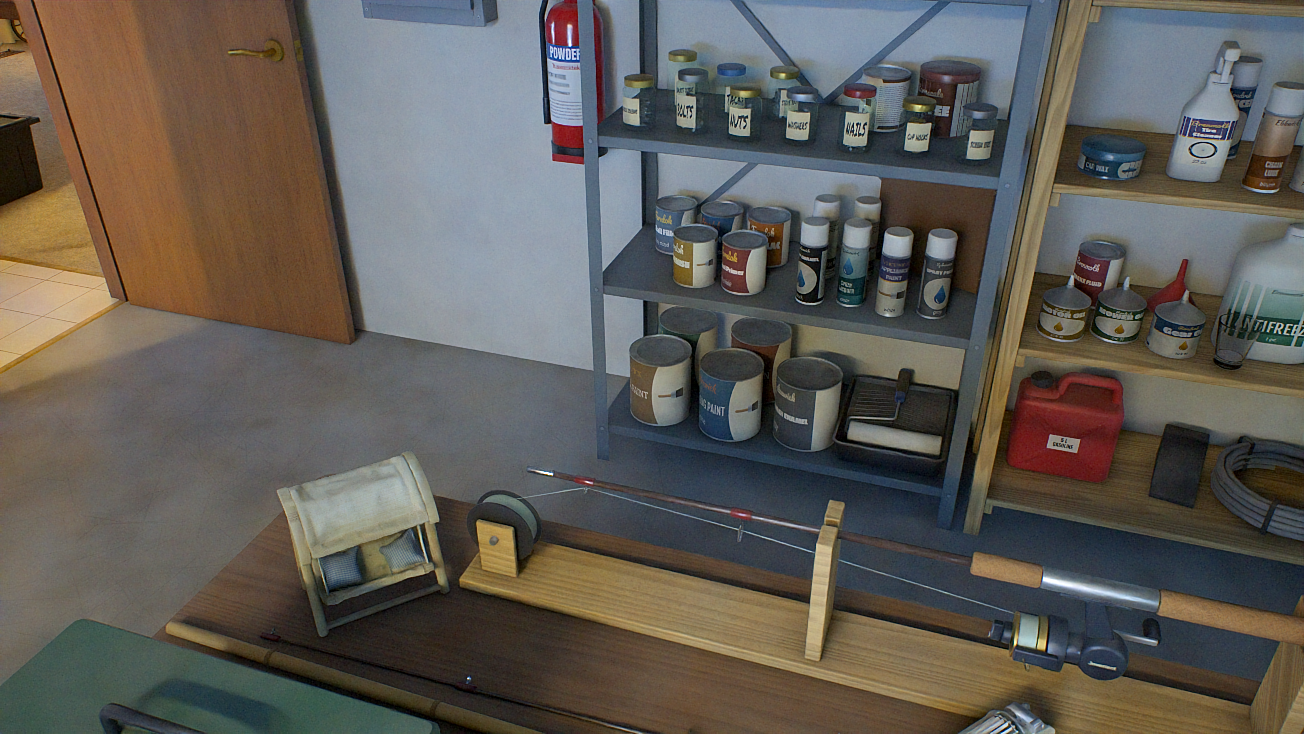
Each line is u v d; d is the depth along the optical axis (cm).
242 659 115.8
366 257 321.1
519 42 266.7
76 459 274.3
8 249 395.9
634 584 124.0
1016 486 242.9
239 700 87.1
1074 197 239.6
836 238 243.2
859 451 248.1
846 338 278.8
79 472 269.2
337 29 282.9
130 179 321.4
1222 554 239.1
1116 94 225.4
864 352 279.1
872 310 232.7
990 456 233.0
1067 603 225.3
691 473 267.6
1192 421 257.8
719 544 243.0
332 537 114.9
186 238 326.4
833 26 238.2
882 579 232.2
